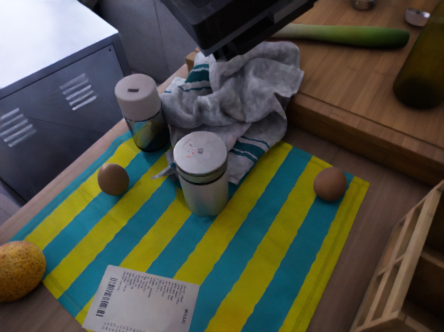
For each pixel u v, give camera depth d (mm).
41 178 1114
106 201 446
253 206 434
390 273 316
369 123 448
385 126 447
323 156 481
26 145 995
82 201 447
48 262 397
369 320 296
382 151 449
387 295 304
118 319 355
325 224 415
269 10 166
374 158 467
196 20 149
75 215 434
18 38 978
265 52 484
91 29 995
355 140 463
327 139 494
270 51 488
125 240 411
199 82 512
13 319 360
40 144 1029
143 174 471
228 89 460
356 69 518
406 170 448
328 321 349
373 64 524
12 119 913
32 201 450
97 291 374
